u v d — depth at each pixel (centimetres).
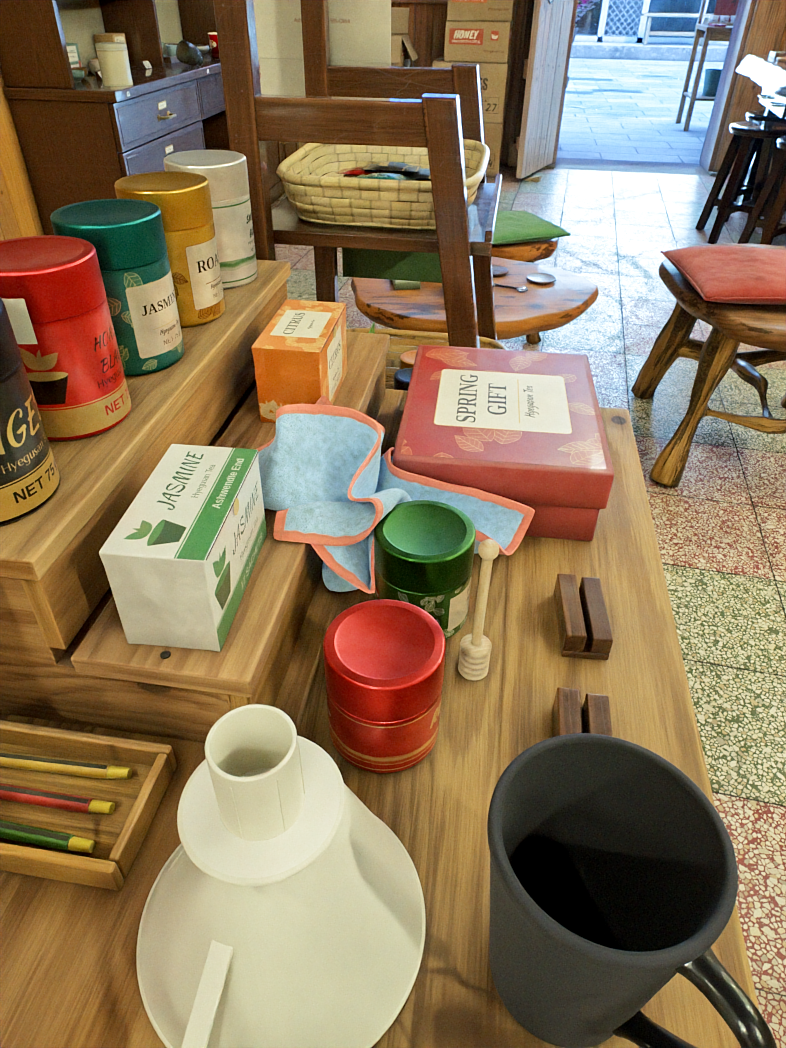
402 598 47.7
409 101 70.0
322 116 71.7
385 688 37.3
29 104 243.6
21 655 41.1
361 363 70.2
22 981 33.2
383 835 35.3
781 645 148.0
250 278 67.3
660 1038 27.9
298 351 56.2
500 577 55.9
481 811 40.2
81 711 43.5
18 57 235.9
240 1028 28.9
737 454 207.5
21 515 37.9
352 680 37.6
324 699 46.3
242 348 63.0
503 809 28.0
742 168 353.7
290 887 28.3
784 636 150.0
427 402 63.7
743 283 168.0
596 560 57.6
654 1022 29.0
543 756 29.6
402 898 34.1
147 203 49.7
